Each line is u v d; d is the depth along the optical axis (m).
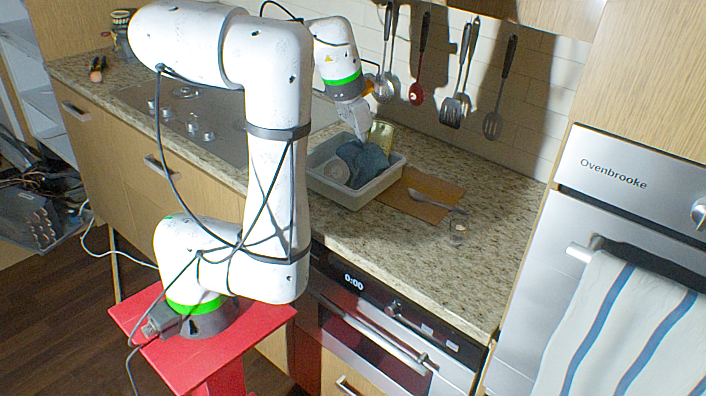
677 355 0.734
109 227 2.573
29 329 2.091
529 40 1.378
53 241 2.492
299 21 1.157
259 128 0.757
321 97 1.955
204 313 1.008
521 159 1.551
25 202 2.399
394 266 1.203
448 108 1.563
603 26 0.672
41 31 2.053
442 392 1.263
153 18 0.731
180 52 0.728
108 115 1.911
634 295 0.722
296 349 1.712
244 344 1.027
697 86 0.632
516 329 1.007
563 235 0.846
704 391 0.711
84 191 2.663
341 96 1.208
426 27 1.498
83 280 2.328
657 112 0.674
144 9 0.741
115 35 2.216
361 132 1.282
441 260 1.228
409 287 1.152
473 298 1.130
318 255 1.367
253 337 1.042
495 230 1.333
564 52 1.331
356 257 1.235
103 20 2.228
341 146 1.380
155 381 1.924
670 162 0.688
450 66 1.575
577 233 0.827
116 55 2.206
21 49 2.358
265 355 1.911
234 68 0.727
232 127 1.716
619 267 0.735
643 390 0.806
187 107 1.822
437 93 1.650
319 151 1.508
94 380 1.915
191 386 0.944
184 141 1.632
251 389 1.916
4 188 2.478
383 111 1.837
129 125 1.838
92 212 2.680
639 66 0.665
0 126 2.976
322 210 1.368
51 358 1.984
